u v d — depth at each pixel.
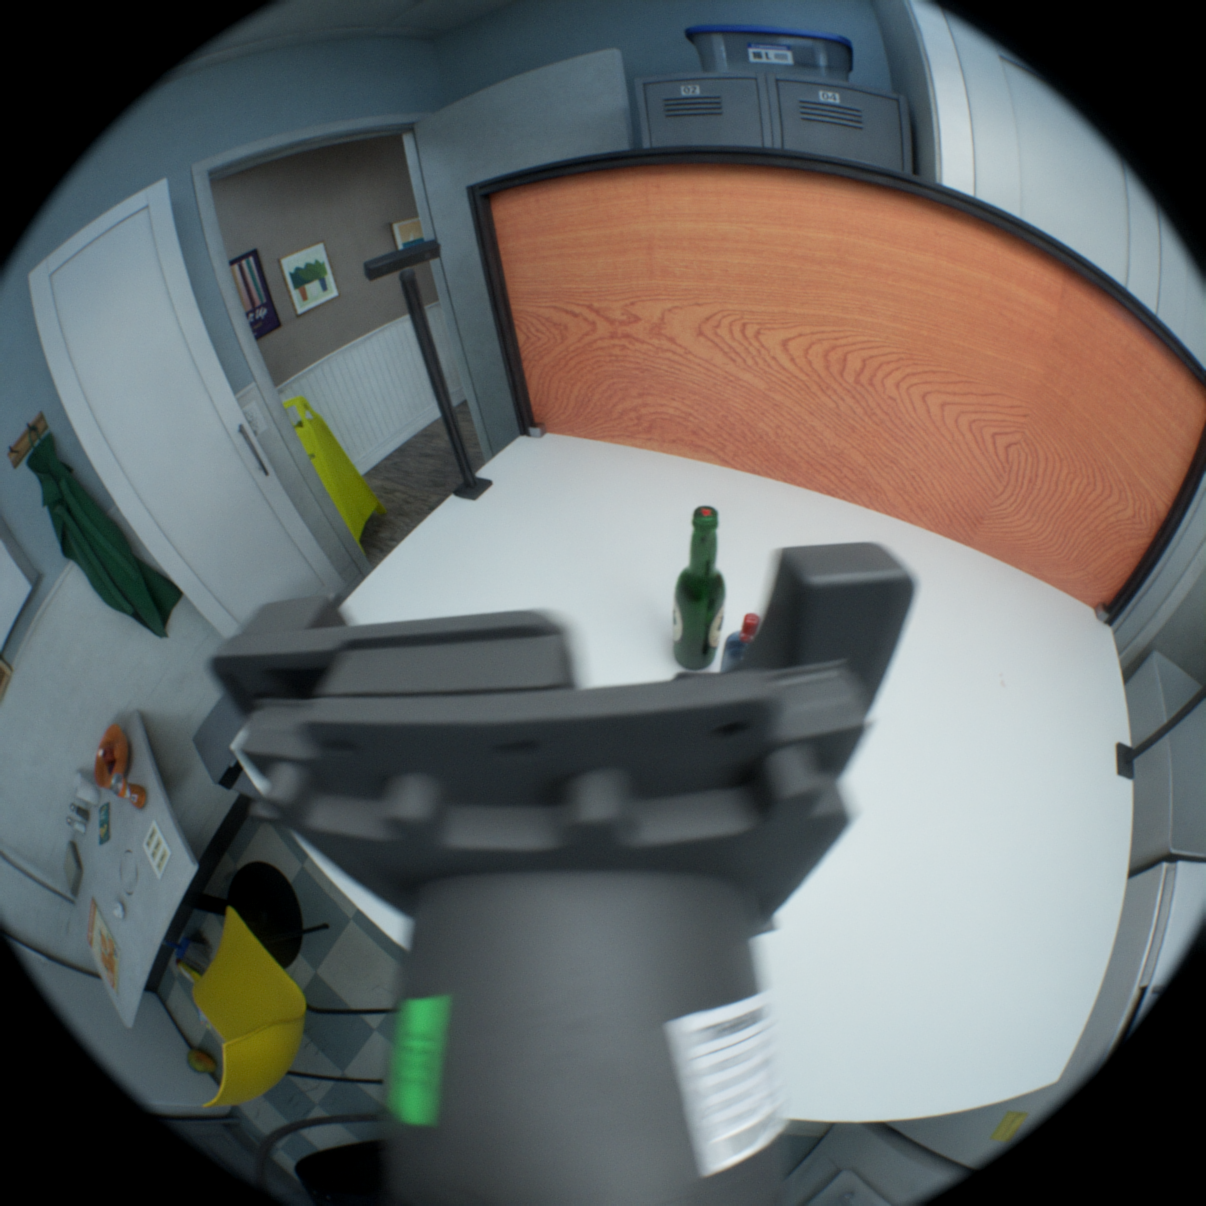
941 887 0.298
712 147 0.339
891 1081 0.150
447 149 0.874
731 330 0.589
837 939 0.297
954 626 0.511
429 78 0.639
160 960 0.622
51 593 0.439
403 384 2.844
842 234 0.379
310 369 2.105
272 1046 0.309
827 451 0.660
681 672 0.152
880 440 0.588
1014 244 0.218
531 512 0.765
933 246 0.311
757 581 0.609
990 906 0.257
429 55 0.527
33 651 0.375
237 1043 0.231
